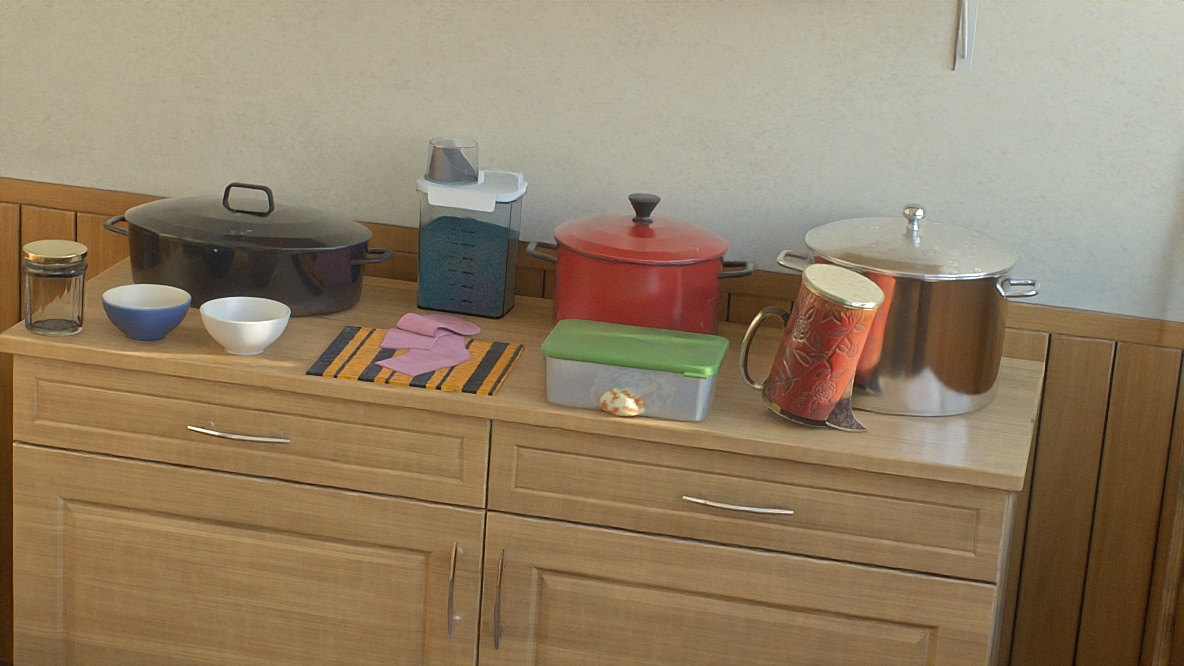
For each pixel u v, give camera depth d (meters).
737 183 3.586
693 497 3.176
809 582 3.199
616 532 3.241
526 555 3.277
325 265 3.496
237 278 3.483
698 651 3.260
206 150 3.754
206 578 3.392
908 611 3.180
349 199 3.724
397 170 3.695
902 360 3.249
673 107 3.577
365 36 3.651
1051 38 3.433
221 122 3.737
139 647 3.444
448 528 3.292
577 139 3.621
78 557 3.428
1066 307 3.529
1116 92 3.433
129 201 3.805
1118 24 3.408
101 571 3.425
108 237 3.829
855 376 3.275
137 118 3.765
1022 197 3.500
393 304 3.609
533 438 3.231
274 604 3.380
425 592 3.332
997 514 3.119
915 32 3.472
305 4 3.658
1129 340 3.522
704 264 3.385
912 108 3.501
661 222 3.449
